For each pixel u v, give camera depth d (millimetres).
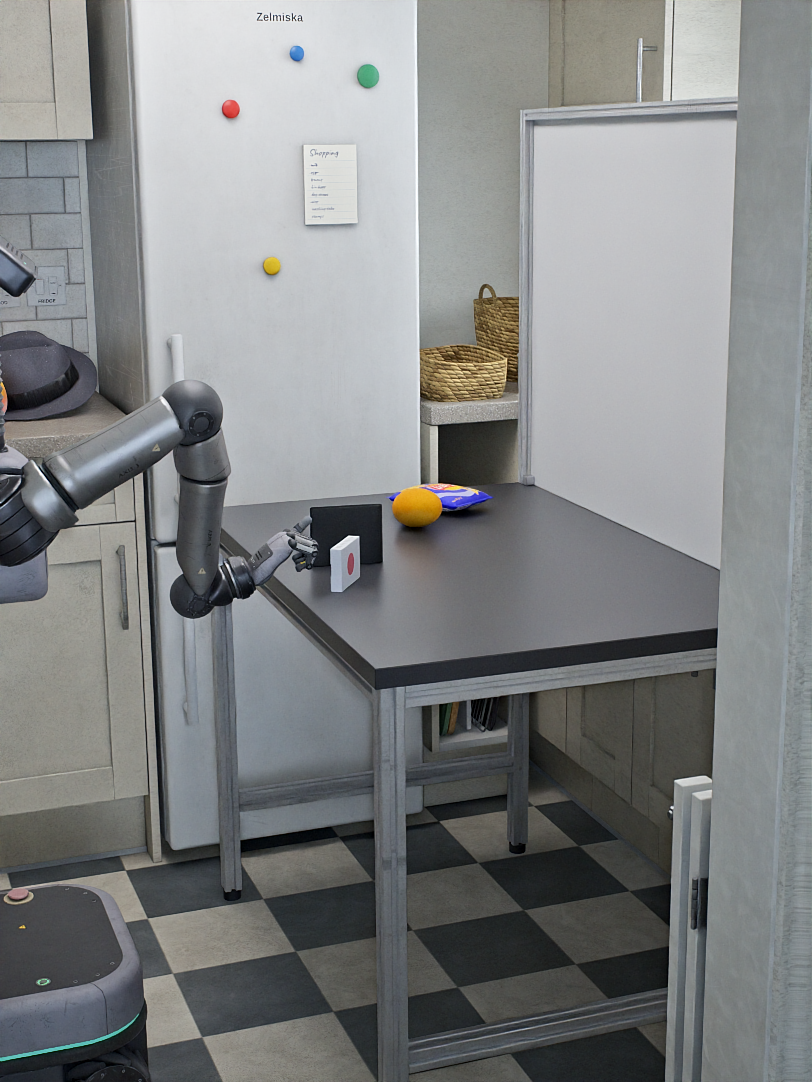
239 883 3167
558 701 3509
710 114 2453
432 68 3774
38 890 2666
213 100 2996
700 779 1784
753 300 1543
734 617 1628
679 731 3024
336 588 2439
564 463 3059
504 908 3128
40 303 3569
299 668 3305
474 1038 2268
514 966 2907
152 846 3332
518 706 3291
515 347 3644
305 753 3351
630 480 2809
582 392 2959
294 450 3199
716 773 1690
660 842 3260
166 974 2890
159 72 2952
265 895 3192
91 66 3353
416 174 3164
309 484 3226
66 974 2393
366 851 3388
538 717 3619
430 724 3514
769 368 1527
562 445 3061
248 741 3301
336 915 3106
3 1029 2307
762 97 1498
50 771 3229
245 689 3274
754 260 1535
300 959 2939
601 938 3006
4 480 2185
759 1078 1663
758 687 1597
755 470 1566
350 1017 2741
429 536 2785
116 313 3337
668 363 2645
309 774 3365
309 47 3036
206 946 2990
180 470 2267
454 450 3797
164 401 2211
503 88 3844
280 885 3235
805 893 1604
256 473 3183
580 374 2960
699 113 2483
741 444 1586
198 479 2263
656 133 2615
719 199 2450
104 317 3479
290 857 3362
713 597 2393
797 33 1437
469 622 2279
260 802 3147
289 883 3243
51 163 3522
